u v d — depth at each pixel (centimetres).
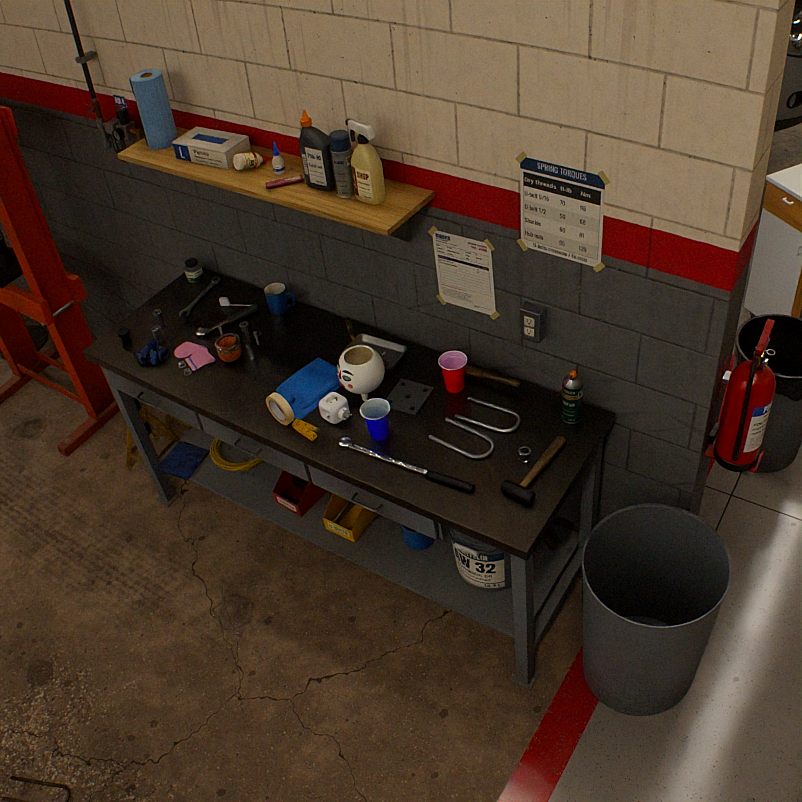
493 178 239.5
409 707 284.7
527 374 283.9
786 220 395.1
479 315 276.9
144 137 301.6
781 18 180.6
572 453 259.5
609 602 302.8
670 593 299.6
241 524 342.9
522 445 261.7
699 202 214.0
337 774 264.7
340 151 238.5
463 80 223.2
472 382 282.8
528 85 215.3
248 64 254.7
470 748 274.0
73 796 250.4
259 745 270.7
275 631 305.3
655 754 273.3
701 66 191.0
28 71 311.5
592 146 218.2
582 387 261.1
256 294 318.1
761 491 362.8
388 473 251.8
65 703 276.1
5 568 318.5
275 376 283.1
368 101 242.5
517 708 285.8
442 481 248.2
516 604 259.1
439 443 261.0
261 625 307.0
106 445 373.8
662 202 219.1
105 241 360.6
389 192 251.6
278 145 271.0
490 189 242.5
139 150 275.0
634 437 278.9
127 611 307.7
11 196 303.5
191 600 313.5
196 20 252.9
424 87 230.4
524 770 268.4
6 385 395.6
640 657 253.3
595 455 278.5
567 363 271.9
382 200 245.9
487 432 265.6
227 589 318.3
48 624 300.4
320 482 266.9
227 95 267.5
